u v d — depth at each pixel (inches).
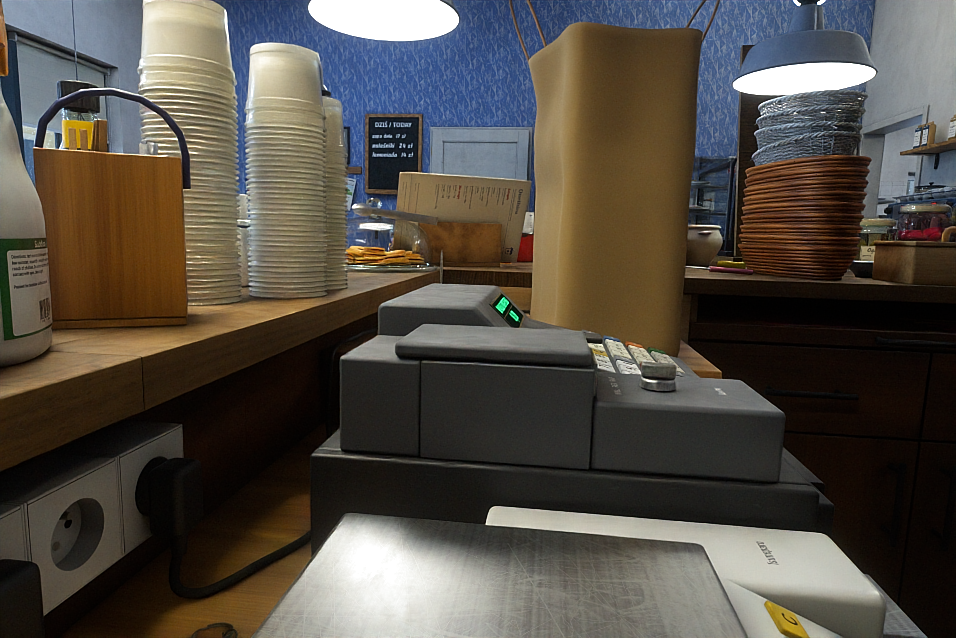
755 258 55.83
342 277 30.37
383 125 244.09
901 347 45.83
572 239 29.17
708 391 17.42
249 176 24.96
